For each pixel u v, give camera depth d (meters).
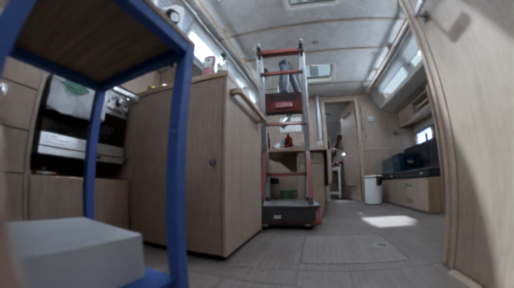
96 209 0.812
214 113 0.927
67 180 0.679
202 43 1.880
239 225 1.001
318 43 2.099
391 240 0.959
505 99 0.276
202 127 0.937
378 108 3.249
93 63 0.455
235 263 0.818
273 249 1.010
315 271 0.705
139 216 0.994
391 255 0.751
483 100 0.359
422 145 2.365
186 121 0.432
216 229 0.851
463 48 0.395
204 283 0.619
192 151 0.936
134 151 1.060
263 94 1.733
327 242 1.078
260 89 1.730
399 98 2.614
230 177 0.927
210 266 0.775
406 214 1.622
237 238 0.964
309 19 1.725
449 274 0.457
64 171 1.082
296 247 1.028
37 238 0.225
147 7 0.301
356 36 1.897
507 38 0.222
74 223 0.374
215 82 0.950
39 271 0.168
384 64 2.361
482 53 0.322
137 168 1.036
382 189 2.845
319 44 2.116
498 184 0.319
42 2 0.209
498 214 0.309
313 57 2.390
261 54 1.670
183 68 0.427
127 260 0.326
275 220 1.451
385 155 3.139
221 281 0.642
